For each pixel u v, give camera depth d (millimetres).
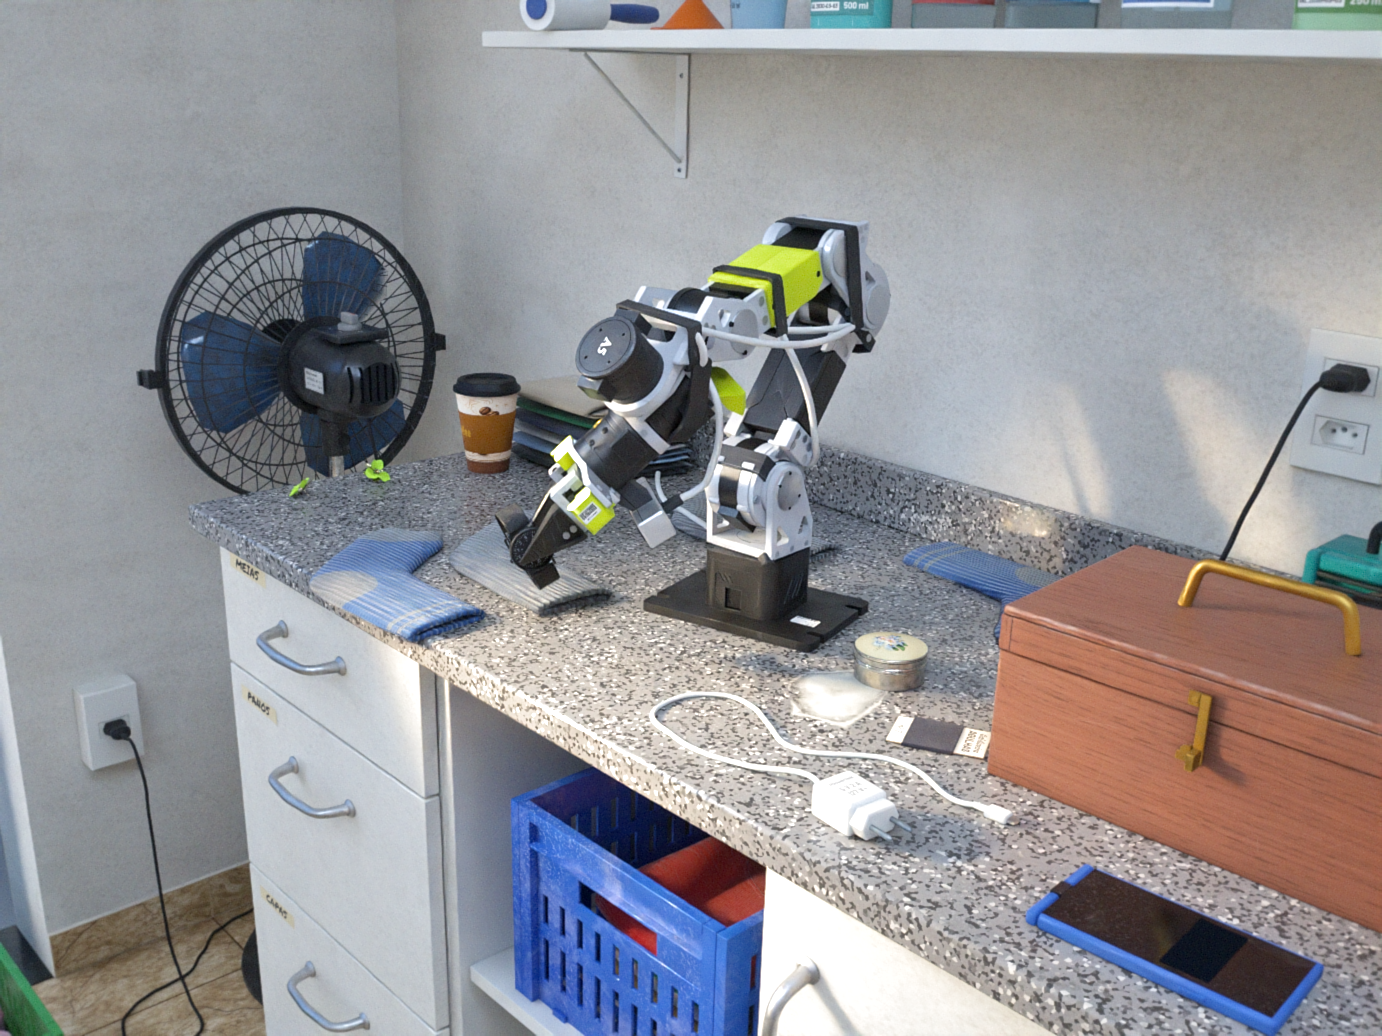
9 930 2249
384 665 1346
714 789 973
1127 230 1298
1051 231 1359
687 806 980
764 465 1209
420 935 1408
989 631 1267
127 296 1959
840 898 880
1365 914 825
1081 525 1365
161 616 2119
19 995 1790
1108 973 781
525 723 1118
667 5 1690
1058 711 951
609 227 1856
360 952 1529
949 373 1486
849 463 1579
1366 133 1121
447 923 1401
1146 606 969
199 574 2146
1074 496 1401
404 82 2154
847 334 1263
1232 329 1241
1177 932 803
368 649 1364
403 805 1376
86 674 2058
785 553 1248
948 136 1426
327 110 2098
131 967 2171
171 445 2061
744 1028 1149
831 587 1366
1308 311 1186
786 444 1215
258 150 2039
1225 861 884
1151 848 911
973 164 1410
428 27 2076
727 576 1260
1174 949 786
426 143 2142
